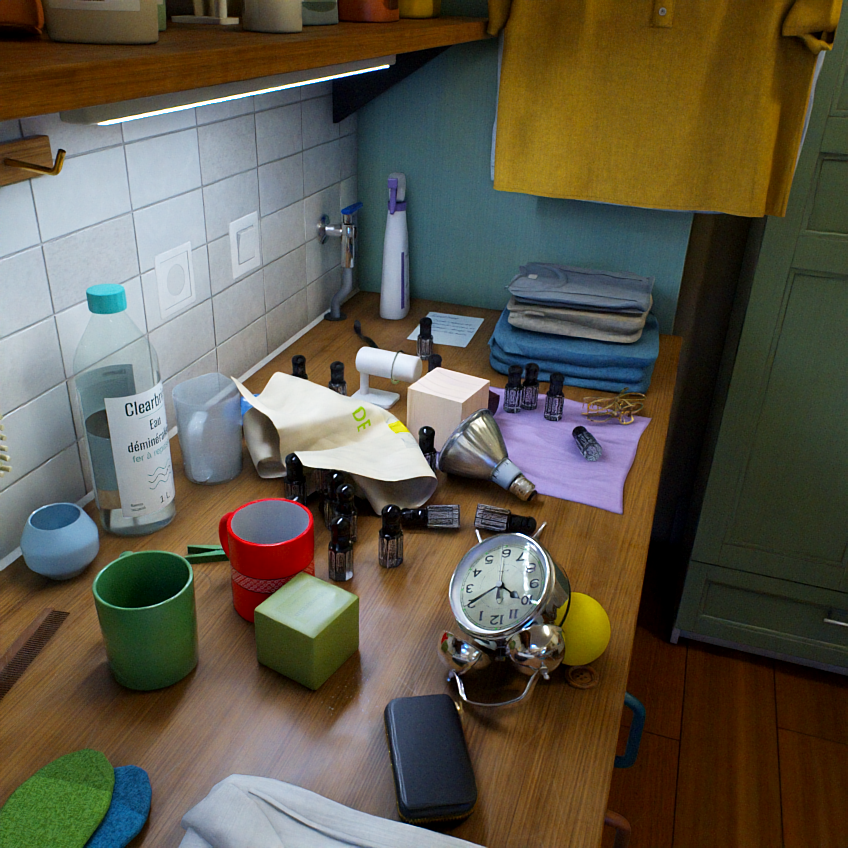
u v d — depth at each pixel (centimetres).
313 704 71.9
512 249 155.1
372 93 139.5
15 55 50.2
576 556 92.0
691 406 229.4
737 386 176.5
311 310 149.2
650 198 127.0
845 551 185.3
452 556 91.2
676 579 234.6
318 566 88.8
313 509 98.3
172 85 55.8
